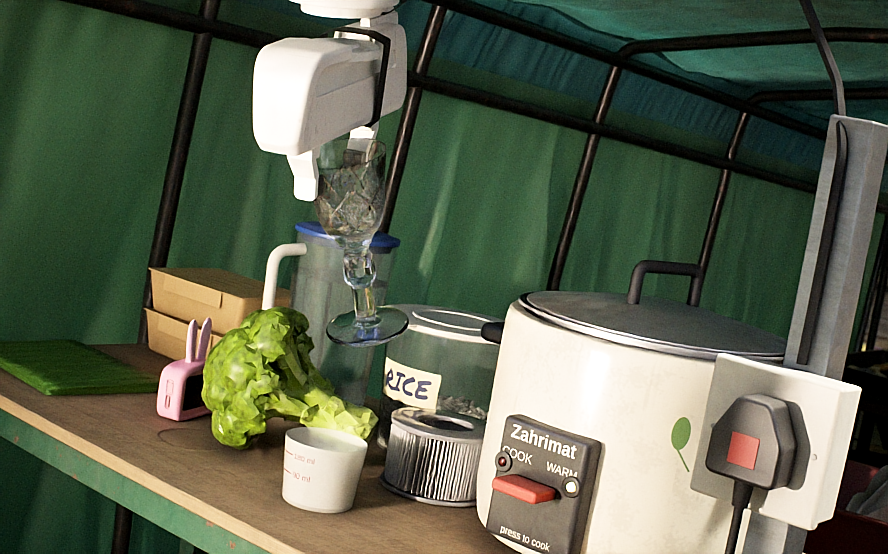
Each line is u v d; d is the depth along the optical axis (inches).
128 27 68.02
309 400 51.26
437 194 89.93
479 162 92.43
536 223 97.98
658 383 40.64
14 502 72.58
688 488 41.06
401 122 83.44
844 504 78.70
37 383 55.00
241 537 43.52
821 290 31.14
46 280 68.63
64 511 74.65
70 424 50.83
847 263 30.93
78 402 54.17
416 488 49.49
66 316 70.79
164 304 65.16
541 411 42.41
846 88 108.40
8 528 72.80
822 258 31.01
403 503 48.66
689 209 115.32
